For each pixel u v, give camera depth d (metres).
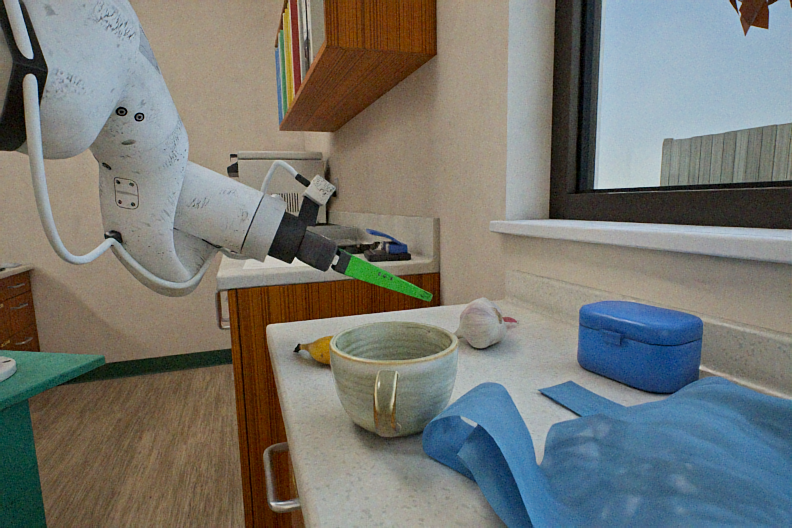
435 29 0.979
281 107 1.817
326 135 2.225
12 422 0.525
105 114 0.315
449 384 0.320
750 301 0.408
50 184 2.524
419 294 0.529
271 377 0.957
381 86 1.250
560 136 0.759
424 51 0.978
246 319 0.925
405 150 1.210
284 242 0.496
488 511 0.245
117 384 2.654
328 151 2.205
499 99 0.769
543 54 0.757
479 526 0.234
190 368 2.877
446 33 0.938
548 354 0.487
